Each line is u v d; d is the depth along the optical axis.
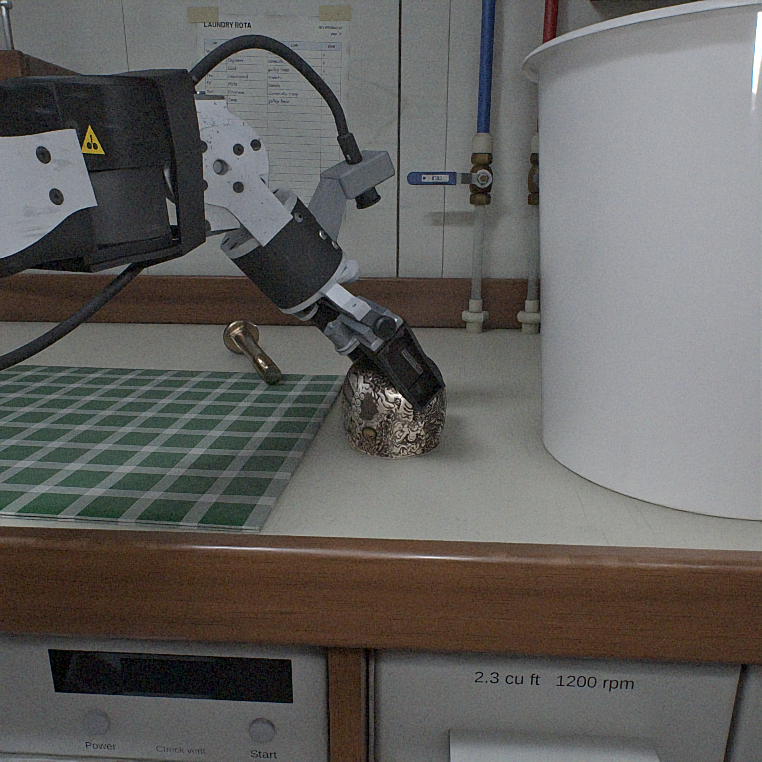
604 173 0.353
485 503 0.386
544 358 0.450
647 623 0.290
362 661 0.358
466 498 0.392
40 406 0.552
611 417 0.388
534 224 0.866
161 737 0.403
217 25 0.820
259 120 0.848
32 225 0.222
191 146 0.311
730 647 0.291
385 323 0.345
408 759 0.397
